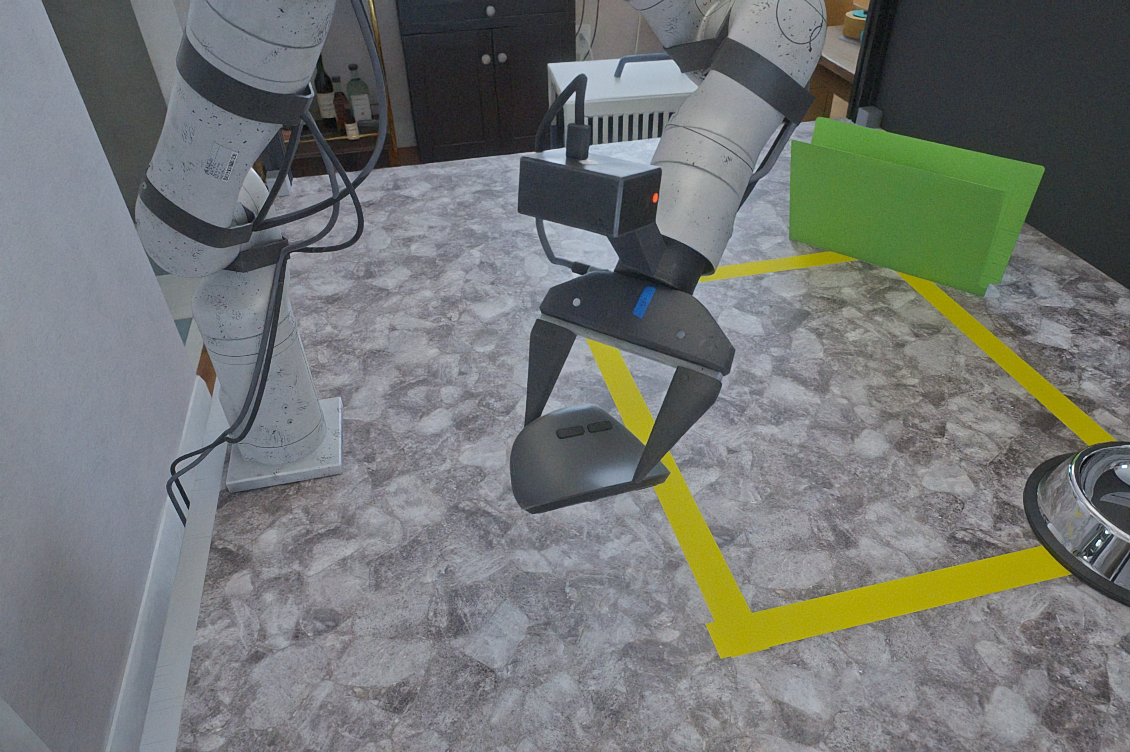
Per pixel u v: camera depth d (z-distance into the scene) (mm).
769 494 828
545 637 697
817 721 631
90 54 2486
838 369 996
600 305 530
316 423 864
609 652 684
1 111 1222
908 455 870
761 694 650
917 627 697
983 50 1331
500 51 2936
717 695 650
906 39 1522
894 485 835
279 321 768
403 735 629
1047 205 1250
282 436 834
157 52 2424
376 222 1353
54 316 1288
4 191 1193
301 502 834
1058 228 1236
